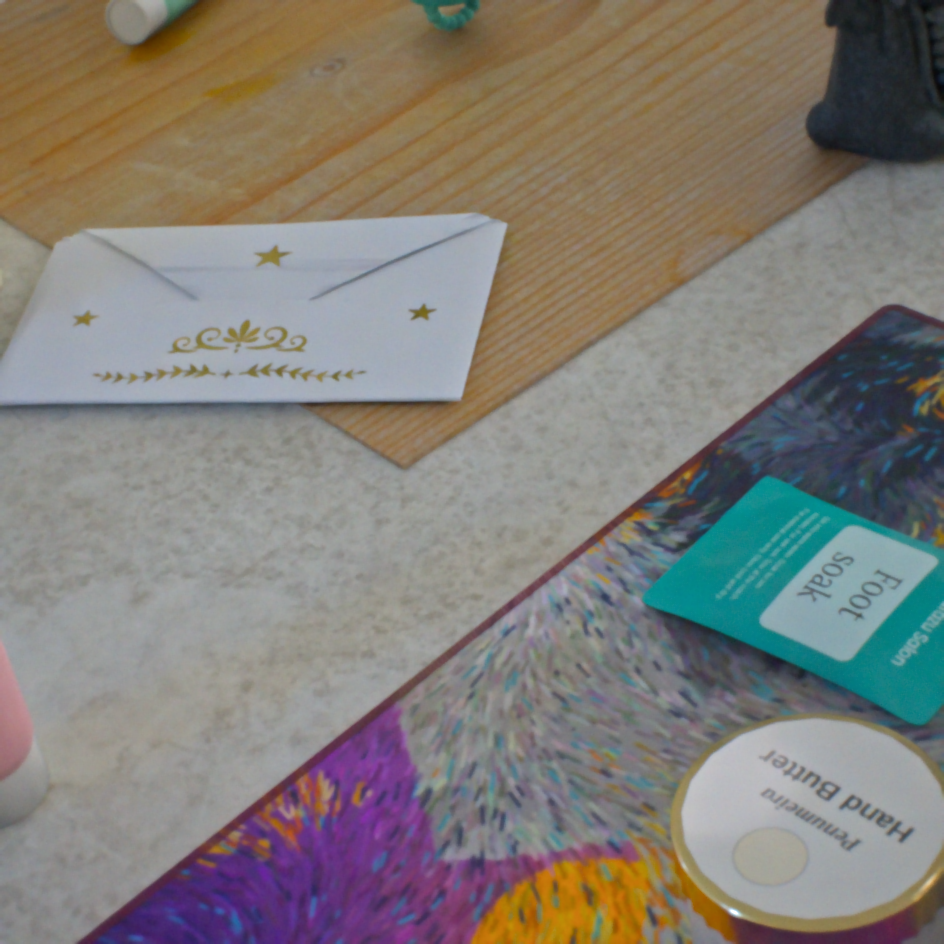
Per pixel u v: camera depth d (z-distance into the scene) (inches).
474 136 34.94
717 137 33.81
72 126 37.23
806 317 29.91
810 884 19.61
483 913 22.40
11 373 31.26
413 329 30.61
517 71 36.43
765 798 20.48
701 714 24.16
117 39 39.61
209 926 22.81
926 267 30.42
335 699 25.36
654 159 33.58
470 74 36.59
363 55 37.70
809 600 24.88
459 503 27.85
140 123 36.95
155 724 25.48
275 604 26.84
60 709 25.92
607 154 33.90
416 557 27.14
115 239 33.54
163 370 30.75
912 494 26.54
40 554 28.30
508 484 28.01
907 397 28.04
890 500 26.51
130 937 22.85
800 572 25.27
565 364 29.88
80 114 37.53
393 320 30.85
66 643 26.84
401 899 22.71
